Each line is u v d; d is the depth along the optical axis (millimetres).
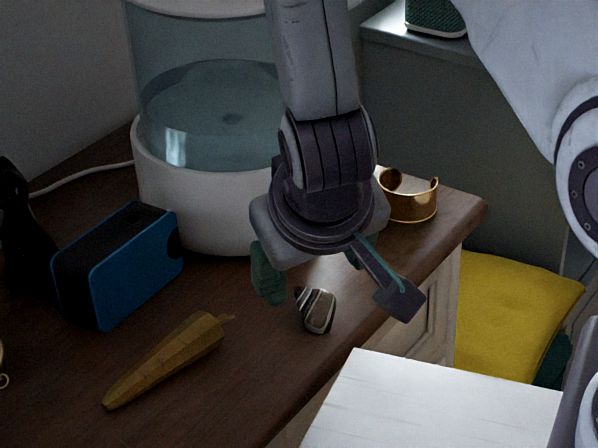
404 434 806
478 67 1501
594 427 472
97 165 1102
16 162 1082
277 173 672
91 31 1112
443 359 1199
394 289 691
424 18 1512
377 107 1640
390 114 1636
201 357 879
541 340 1503
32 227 914
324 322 904
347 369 860
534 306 1535
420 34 1536
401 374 859
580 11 397
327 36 547
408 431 809
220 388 852
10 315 908
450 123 1594
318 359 885
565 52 412
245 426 820
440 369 866
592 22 396
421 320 1116
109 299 882
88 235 887
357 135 586
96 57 1132
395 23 1561
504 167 1595
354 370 860
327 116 581
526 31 421
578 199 420
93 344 885
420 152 1653
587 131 406
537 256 1666
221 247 967
